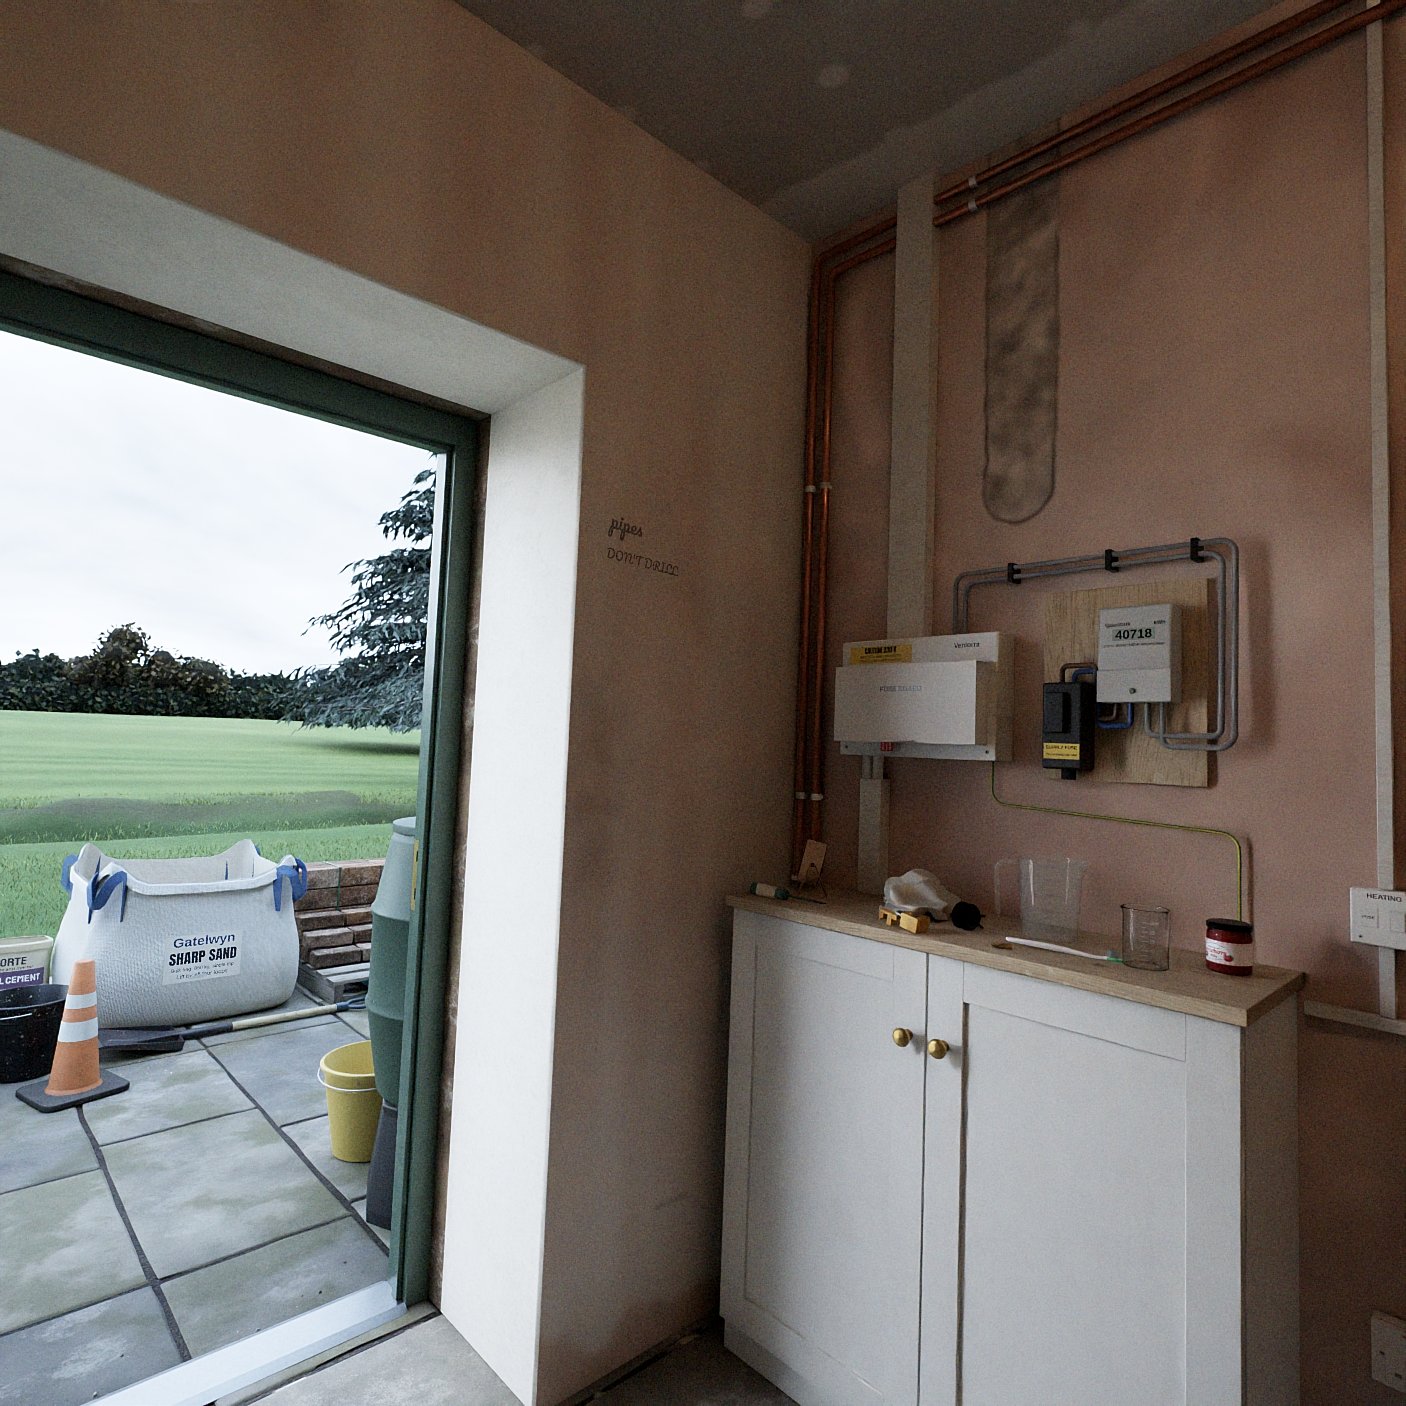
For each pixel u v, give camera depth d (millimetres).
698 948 1965
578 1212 1720
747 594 2104
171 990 3627
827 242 2270
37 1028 3077
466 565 2083
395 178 1499
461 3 1590
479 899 1941
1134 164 1692
